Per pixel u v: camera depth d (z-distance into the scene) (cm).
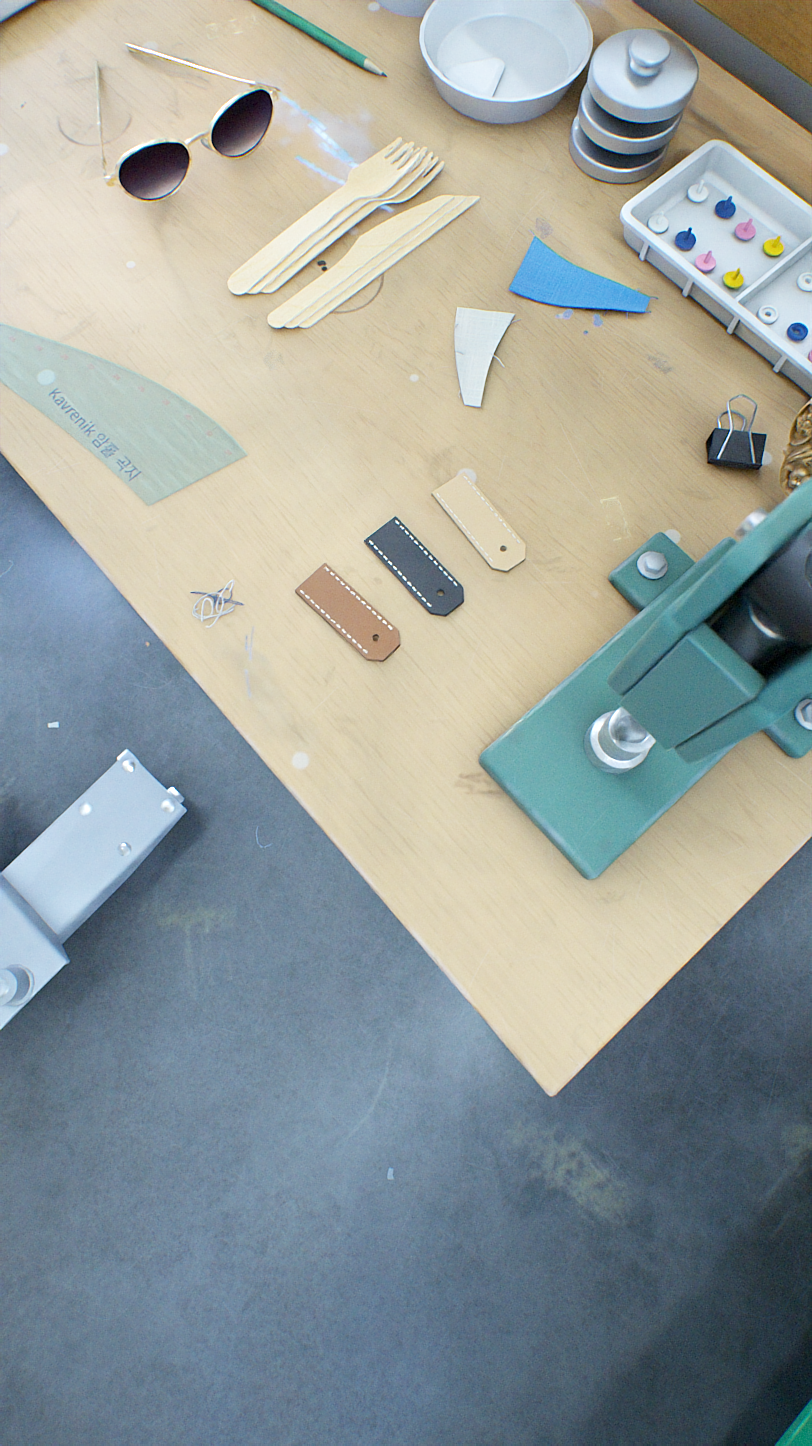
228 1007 114.7
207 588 45.4
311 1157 109.4
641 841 41.3
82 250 51.9
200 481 47.2
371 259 50.9
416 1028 113.7
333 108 55.0
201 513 46.7
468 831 41.5
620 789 40.4
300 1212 107.6
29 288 51.1
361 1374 102.6
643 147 50.2
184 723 126.1
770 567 20.3
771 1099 110.8
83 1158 109.6
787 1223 106.7
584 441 47.7
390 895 40.7
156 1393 102.3
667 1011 114.0
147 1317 104.5
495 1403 101.6
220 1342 103.7
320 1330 103.9
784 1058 112.2
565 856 40.6
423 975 115.6
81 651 129.6
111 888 106.6
